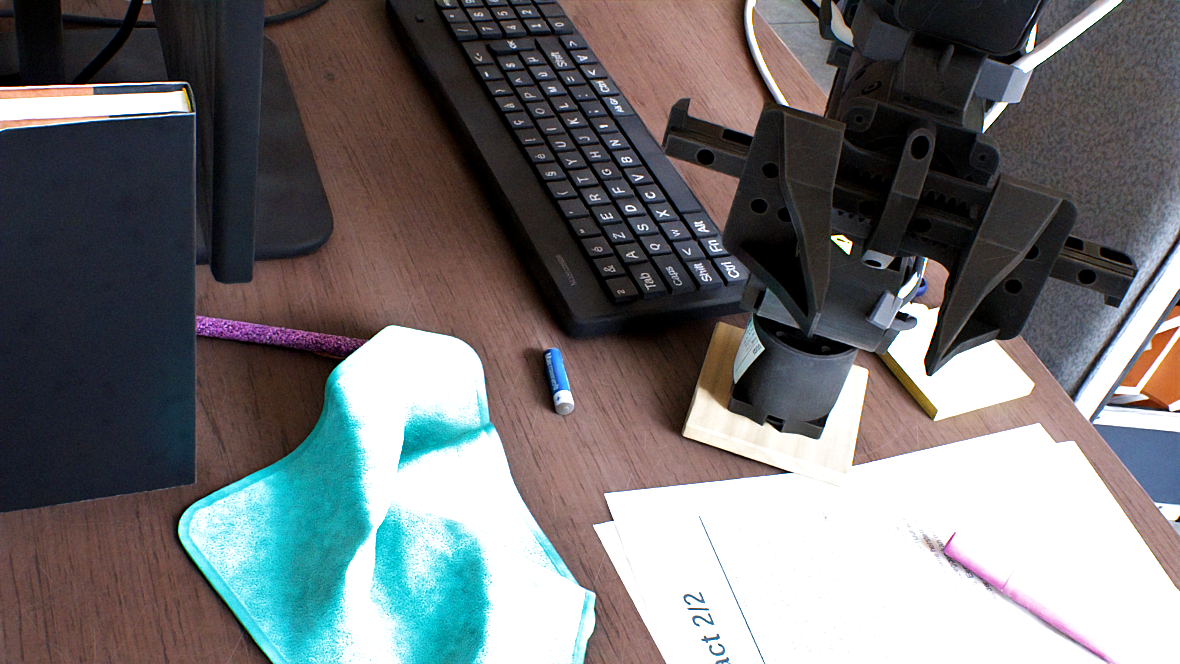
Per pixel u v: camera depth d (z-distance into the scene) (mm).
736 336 840
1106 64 1128
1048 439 841
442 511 717
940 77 511
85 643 629
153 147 562
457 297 841
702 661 679
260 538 684
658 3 1143
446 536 686
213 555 672
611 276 848
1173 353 1829
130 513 685
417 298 834
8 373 614
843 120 504
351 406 712
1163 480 1837
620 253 864
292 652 639
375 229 873
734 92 1064
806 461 774
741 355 784
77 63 922
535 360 813
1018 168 1223
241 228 618
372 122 954
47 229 570
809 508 765
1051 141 1189
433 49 1003
